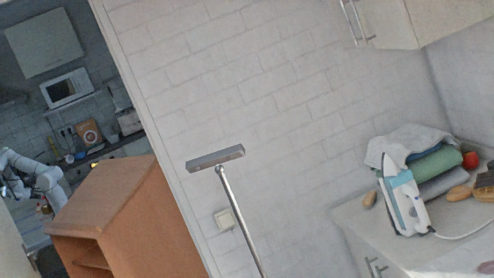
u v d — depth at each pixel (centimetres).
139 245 327.3
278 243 262.7
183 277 341.9
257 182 257.3
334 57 256.5
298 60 253.7
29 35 631.2
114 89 689.8
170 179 249.9
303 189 261.6
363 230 231.2
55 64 640.0
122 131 653.1
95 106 688.2
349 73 258.8
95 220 325.4
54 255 643.5
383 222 231.0
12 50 663.9
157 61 242.6
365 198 248.9
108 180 352.9
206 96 248.2
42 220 546.8
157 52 242.1
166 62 243.3
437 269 186.7
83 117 687.2
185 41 243.7
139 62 241.3
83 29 675.5
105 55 683.7
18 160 493.9
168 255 337.2
